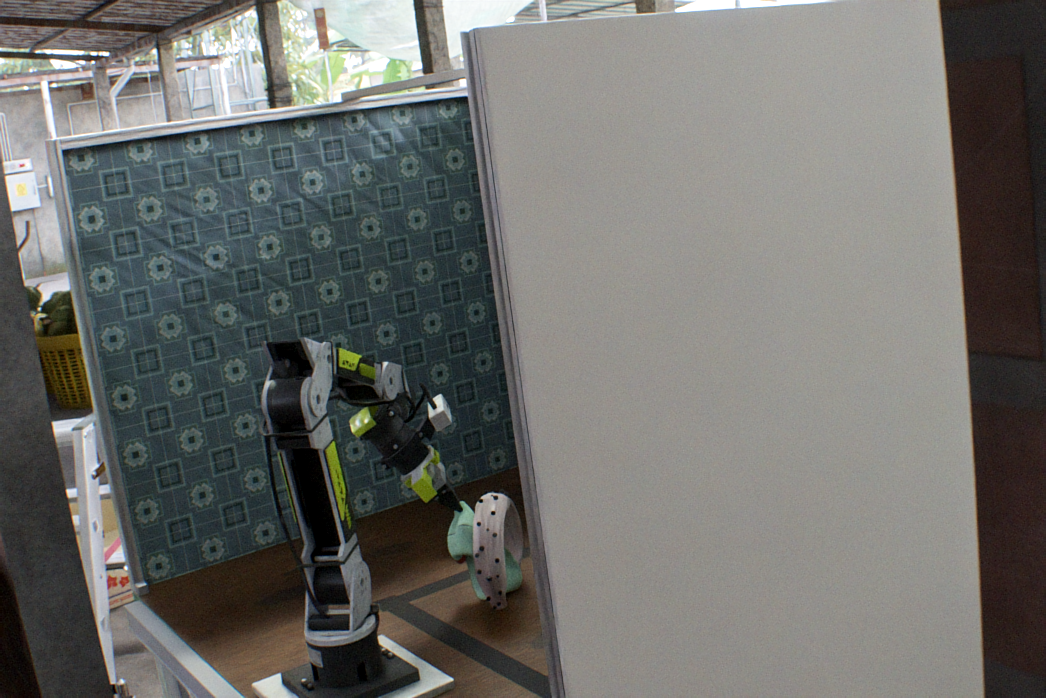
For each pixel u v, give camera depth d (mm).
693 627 955
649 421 914
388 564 2035
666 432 925
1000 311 307
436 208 2357
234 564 2121
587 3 16184
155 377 2049
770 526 1000
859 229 1042
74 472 5706
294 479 1531
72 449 6185
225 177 2101
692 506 946
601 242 876
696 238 930
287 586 1986
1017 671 324
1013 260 300
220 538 2136
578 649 888
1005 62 290
